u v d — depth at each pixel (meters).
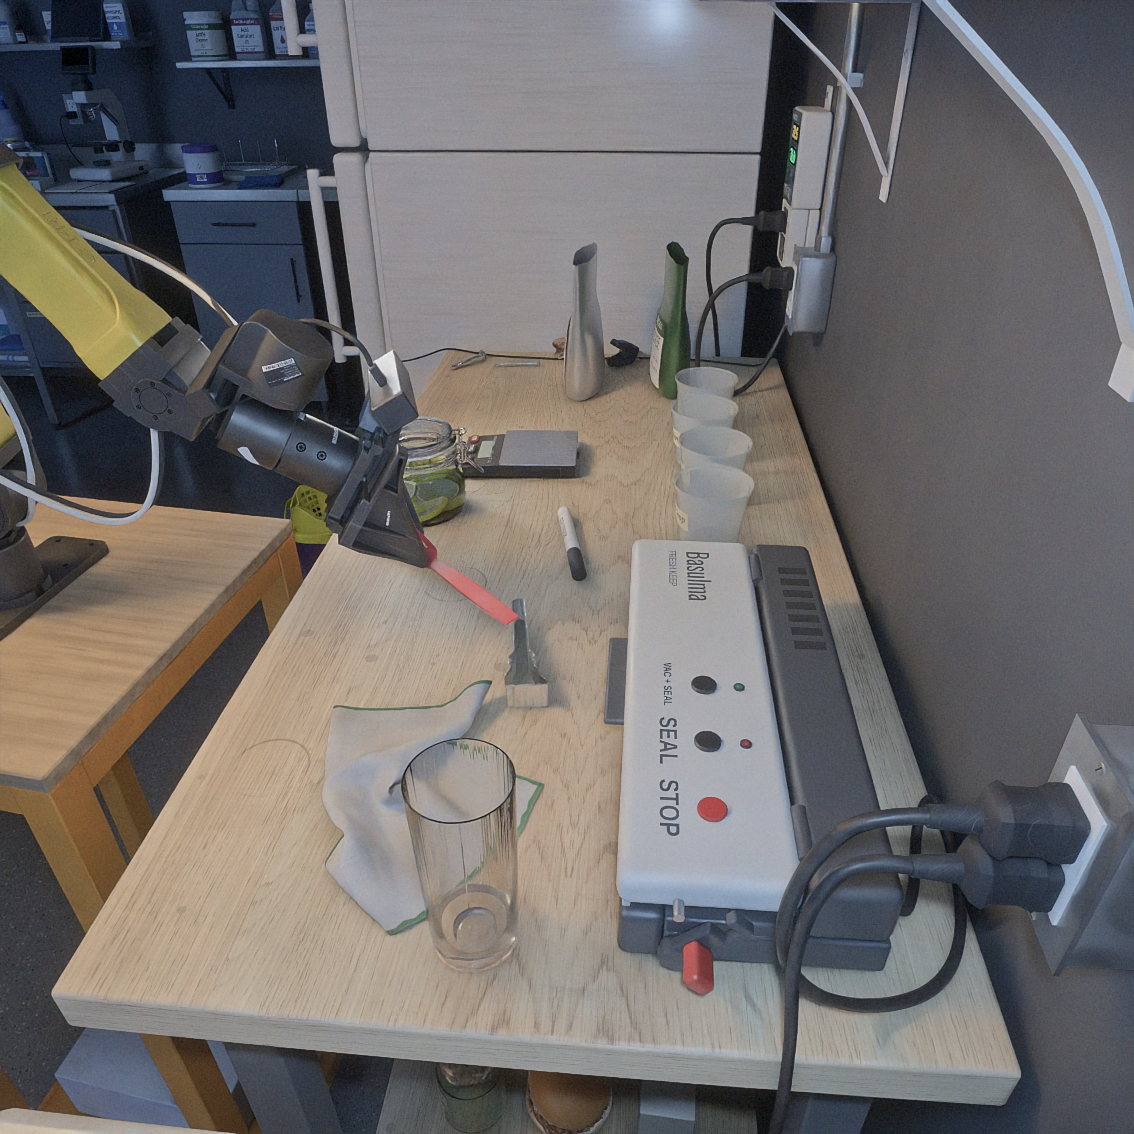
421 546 0.779
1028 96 0.354
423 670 0.775
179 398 0.666
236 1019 0.510
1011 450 0.558
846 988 0.518
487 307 1.510
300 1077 0.668
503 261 1.465
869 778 0.560
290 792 0.653
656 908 0.516
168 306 3.333
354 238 1.465
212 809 0.639
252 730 0.710
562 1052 0.498
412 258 1.475
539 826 0.625
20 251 0.618
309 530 2.197
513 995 0.516
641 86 1.304
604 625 0.831
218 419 0.710
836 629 0.824
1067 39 0.498
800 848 0.512
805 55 1.374
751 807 0.538
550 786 0.658
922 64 0.770
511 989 0.519
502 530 0.985
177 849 0.608
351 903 0.571
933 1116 0.637
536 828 0.624
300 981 0.524
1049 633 0.496
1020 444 0.545
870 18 0.963
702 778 0.559
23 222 0.609
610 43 1.277
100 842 0.688
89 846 0.675
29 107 3.351
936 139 0.726
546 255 1.453
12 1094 1.069
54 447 3.319
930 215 0.736
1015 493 0.550
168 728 1.996
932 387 0.716
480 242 1.451
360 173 1.409
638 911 0.515
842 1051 0.486
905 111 0.819
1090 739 0.359
